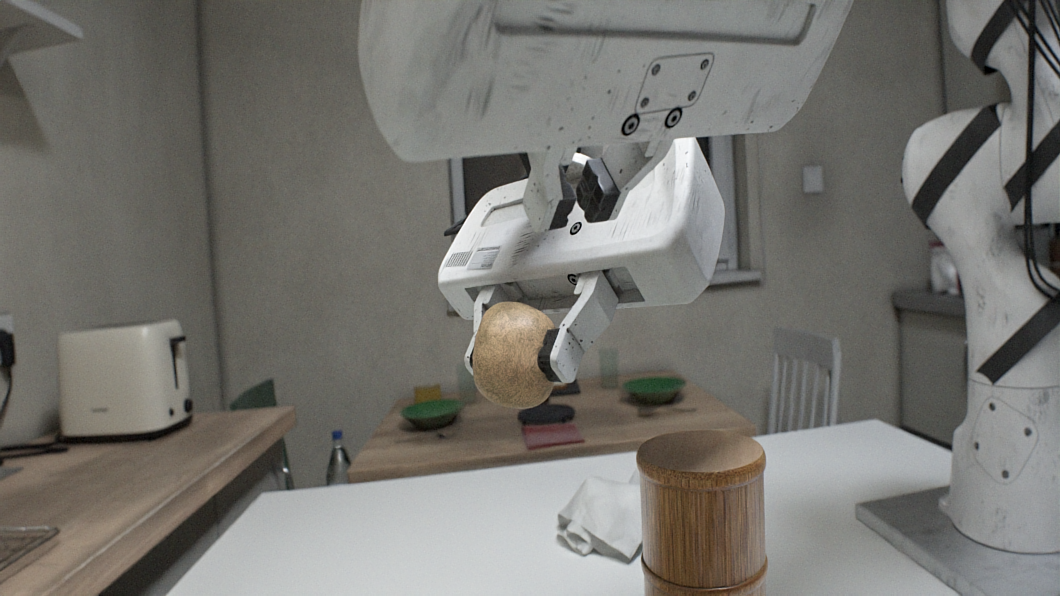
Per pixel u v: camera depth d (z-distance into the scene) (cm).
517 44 17.8
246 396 183.9
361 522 92.6
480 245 40.7
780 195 237.7
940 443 99.1
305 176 228.7
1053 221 58.6
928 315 223.6
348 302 231.7
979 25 58.4
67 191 145.7
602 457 111.1
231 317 229.8
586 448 156.2
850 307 241.2
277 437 131.2
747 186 237.0
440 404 197.9
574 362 32.2
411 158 18.9
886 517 72.0
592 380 229.8
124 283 170.0
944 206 65.2
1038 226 226.4
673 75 21.7
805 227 238.8
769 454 104.0
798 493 87.2
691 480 37.9
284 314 230.8
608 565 73.4
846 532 74.1
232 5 224.3
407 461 156.6
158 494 88.2
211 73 225.1
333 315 231.7
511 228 39.3
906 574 62.9
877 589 61.2
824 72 236.2
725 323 239.0
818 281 240.0
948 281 220.8
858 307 241.4
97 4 159.7
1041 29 54.9
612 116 21.7
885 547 69.1
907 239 241.1
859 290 241.1
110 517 79.7
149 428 119.9
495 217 42.1
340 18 226.6
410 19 15.6
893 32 236.8
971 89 222.0
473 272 39.4
